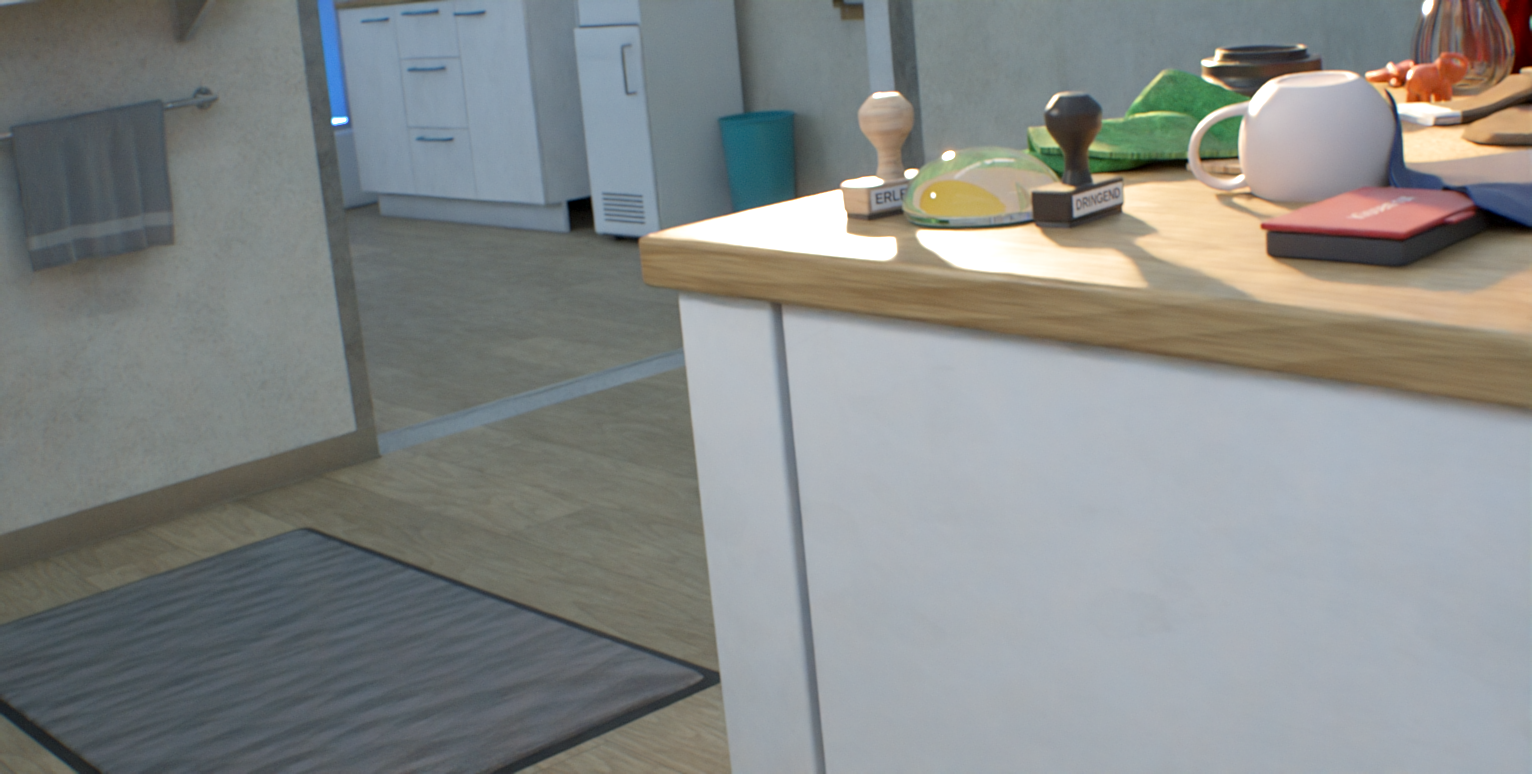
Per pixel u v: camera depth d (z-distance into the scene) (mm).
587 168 5972
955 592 954
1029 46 4610
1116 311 817
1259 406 785
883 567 990
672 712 2242
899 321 934
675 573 2724
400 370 4204
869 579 1001
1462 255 821
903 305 915
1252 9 5255
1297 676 806
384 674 2413
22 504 3020
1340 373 739
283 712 2312
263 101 3227
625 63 5371
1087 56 4771
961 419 920
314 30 3272
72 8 2950
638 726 2210
